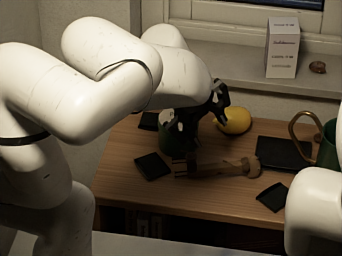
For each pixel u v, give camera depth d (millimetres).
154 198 1789
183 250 1688
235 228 1953
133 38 1197
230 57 1970
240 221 1762
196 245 1698
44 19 1938
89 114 1097
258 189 1812
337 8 1925
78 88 1102
